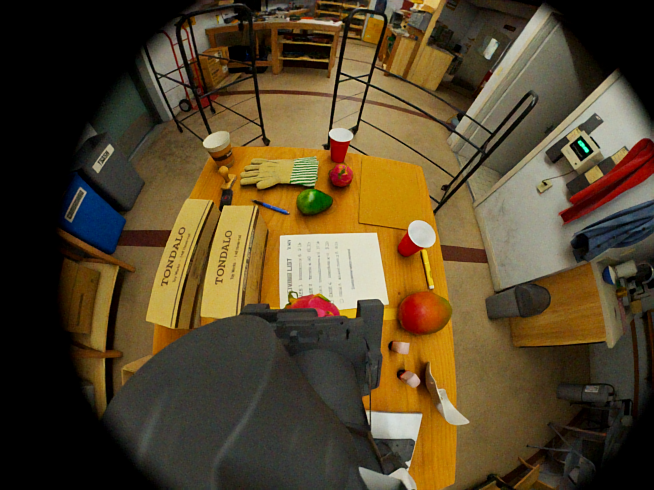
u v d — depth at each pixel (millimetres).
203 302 288
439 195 1867
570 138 806
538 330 1249
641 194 442
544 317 1213
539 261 1194
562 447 1148
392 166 695
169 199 1150
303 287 468
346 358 131
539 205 1179
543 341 1182
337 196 589
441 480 349
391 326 491
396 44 2289
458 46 4100
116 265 716
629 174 471
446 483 346
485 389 1275
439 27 3662
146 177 1130
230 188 506
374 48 3976
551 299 1172
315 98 2055
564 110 1262
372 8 3251
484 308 1535
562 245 1004
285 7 2583
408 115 2389
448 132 2500
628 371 1115
